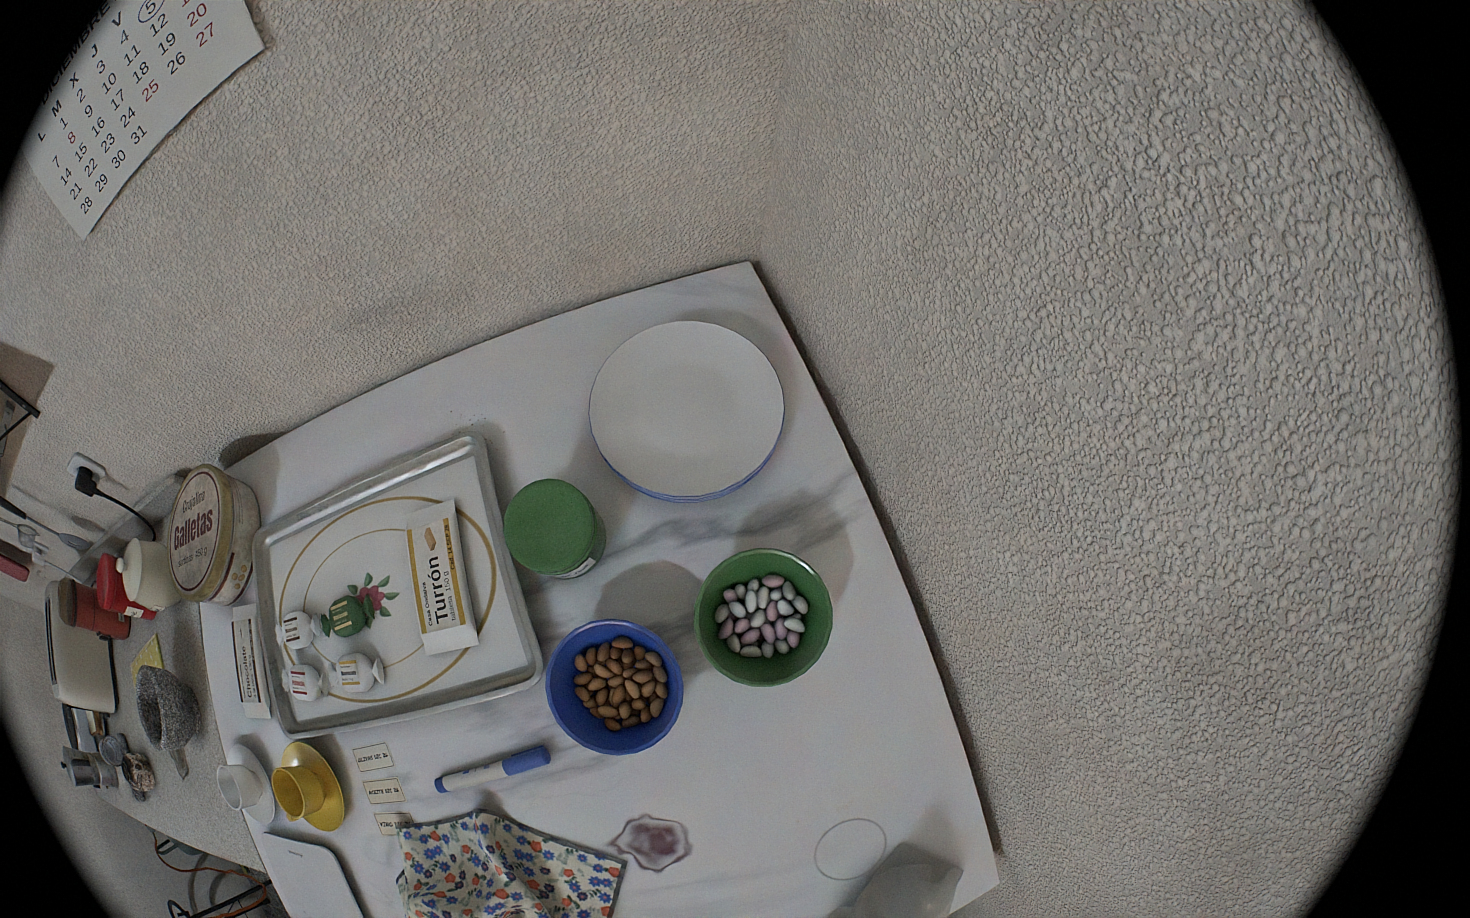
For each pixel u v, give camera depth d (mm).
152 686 270
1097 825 194
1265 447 90
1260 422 91
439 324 488
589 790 356
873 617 416
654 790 358
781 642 387
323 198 276
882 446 446
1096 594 209
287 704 351
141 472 354
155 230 167
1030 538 265
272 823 286
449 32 210
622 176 409
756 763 368
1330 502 55
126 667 308
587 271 513
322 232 304
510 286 486
